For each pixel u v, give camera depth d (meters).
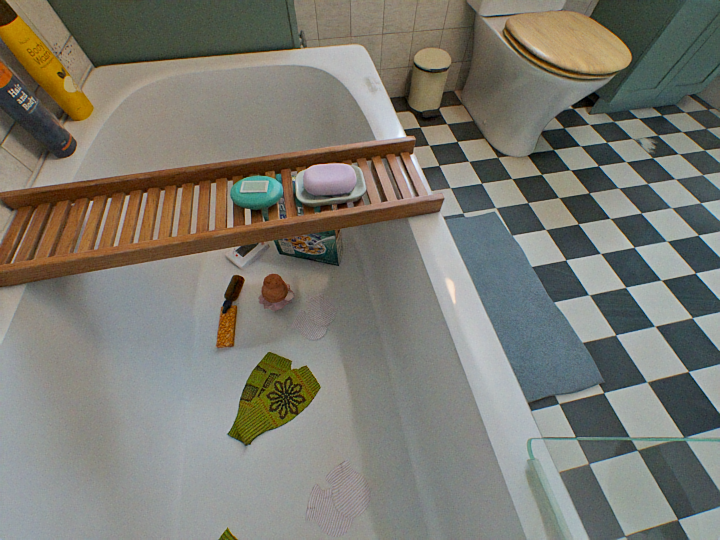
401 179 0.514
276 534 0.593
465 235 1.151
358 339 0.799
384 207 0.449
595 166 1.375
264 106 0.812
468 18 1.391
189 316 0.810
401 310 0.620
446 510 0.522
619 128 1.527
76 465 0.438
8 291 0.407
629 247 1.138
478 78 1.451
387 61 1.479
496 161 1.384
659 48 1.274
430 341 0.469
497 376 0.356
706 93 1.650
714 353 0.931
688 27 1.229
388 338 0.770
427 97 1.469
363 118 0.647
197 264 0.896
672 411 0.844
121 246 0.406
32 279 0.408
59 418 0.427
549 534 0.282
